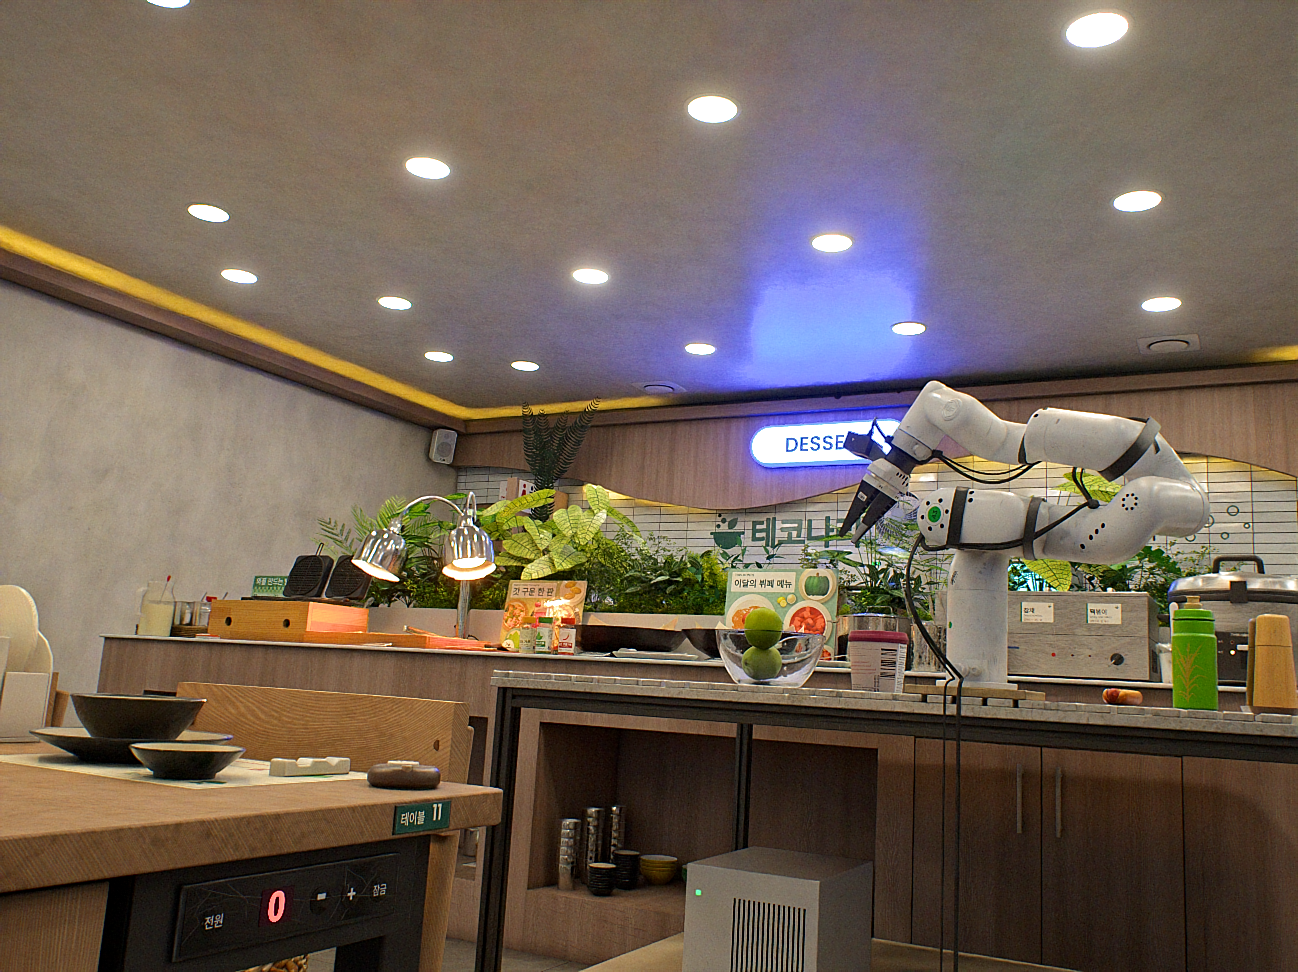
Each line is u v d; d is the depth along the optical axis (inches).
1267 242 183.63
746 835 120.07
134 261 223.54
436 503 334.11
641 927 128.60
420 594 188.38
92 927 24.95
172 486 252.49
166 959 26.60
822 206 179.90
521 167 172.36
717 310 232.31
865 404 277.68
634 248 201.81
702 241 196.84
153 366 249.06
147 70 150.22
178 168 179.80
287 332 265.45
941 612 129.88
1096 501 66.01
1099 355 247.09
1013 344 243.01
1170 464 66.47
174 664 171.97
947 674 71.19
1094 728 64.13
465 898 140.22
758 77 143.17
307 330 262.93
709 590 164.32
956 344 245.28
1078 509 65.89
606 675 136.69
